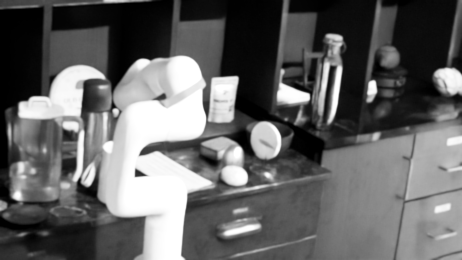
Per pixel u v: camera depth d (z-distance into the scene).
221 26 3.042
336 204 2.856
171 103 1.919
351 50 3.137
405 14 3.438
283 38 2.842
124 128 1.902
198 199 2.439
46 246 2.237
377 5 3.022
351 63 3.145
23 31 2.483
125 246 2.372
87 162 2.427
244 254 2.619
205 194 2.468
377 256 3.046
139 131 1.895
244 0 2.953
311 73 3.315
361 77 3.113
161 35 2.651
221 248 2.562
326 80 2.751
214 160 2.691
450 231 3.227
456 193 3.178
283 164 2.713
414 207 3.074
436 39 3.332
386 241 3.048
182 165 2.634
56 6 2.389
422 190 3.070
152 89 2.031
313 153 2.768
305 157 2.780
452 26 3.267
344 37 3.158
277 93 2.898
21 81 2.530
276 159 2.744
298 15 3.212
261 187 2.553
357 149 2.832
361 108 3.030
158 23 2.656
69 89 2.655
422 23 3.376
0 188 2.382
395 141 2.918
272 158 2.748
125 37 2.816
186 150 2.742
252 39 2.943
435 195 3.119
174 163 2.614
